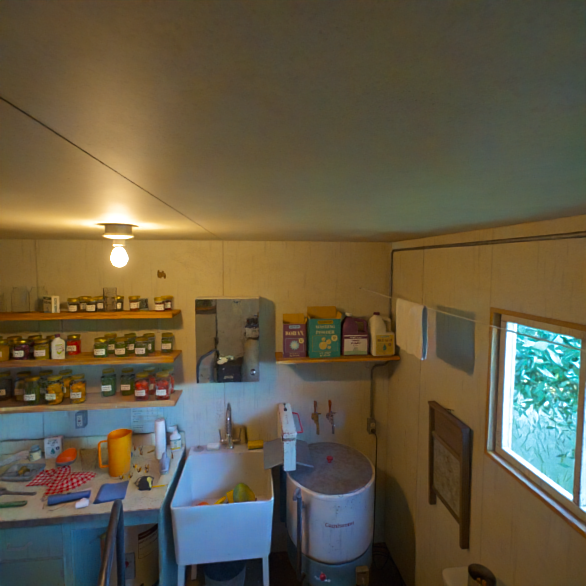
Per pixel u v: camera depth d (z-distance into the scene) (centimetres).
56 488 182.7
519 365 359.1
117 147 41.8
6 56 23.4
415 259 202.3
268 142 40.3
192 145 41.2
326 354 218.8
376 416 244.4
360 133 37.3
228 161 47.9
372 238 200.6
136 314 197.6
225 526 175.4
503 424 135.2
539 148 41.7
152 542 189.8
